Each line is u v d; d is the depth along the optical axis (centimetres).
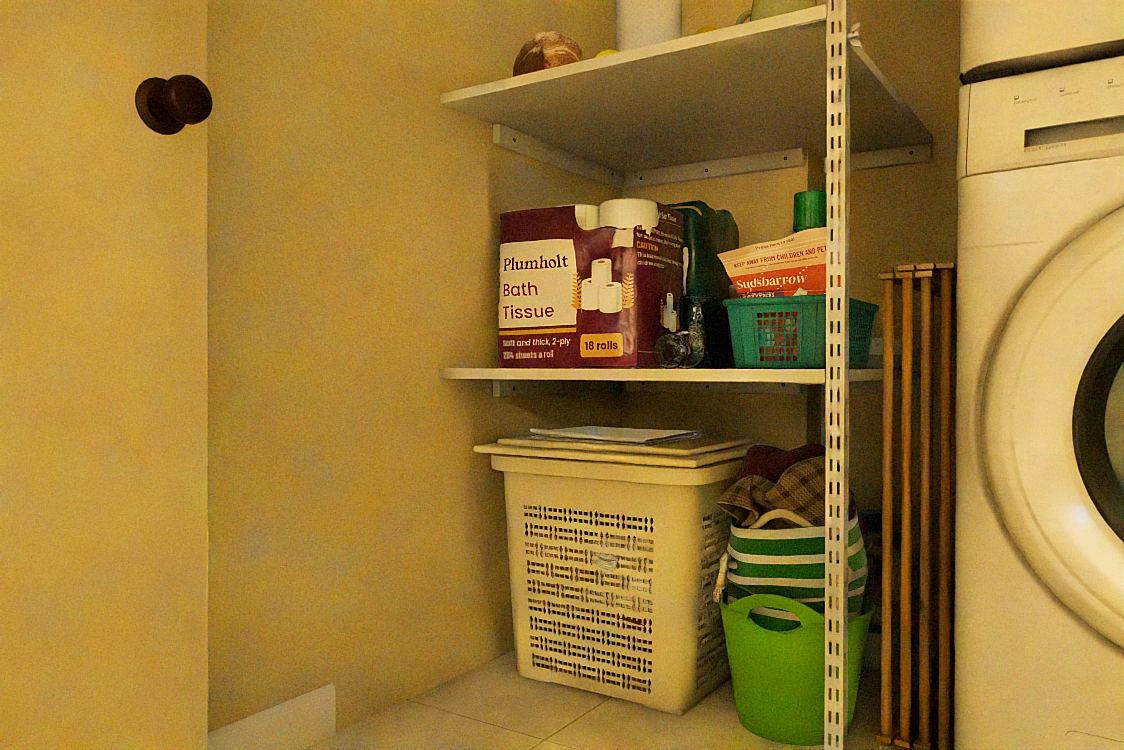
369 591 143.0
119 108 92.8
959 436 115.1
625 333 148.4
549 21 187.0
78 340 89.2
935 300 184.6
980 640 112.2
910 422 130.3
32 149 85.3
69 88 88.3
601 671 149.4
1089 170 103.9
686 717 143.2
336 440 136.8
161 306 97.2
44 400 86.4
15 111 83.9
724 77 142.4
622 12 158.9
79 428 89.4
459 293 162.1
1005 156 109.1
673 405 206.9
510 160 175.4
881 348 170.1
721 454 143.7
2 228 83.0
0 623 83.0
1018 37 110.0
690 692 143.8
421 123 153.0
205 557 102.2
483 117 165.3
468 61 163.9
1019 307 105.1
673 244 158.0
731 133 176.3
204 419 101.9
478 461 167.2
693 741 134.0
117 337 92.8
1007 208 109.8
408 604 150.9
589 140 181.9
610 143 184.3
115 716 92.8
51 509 87.0
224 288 119.5
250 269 123.1
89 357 90.2
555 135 178.0
